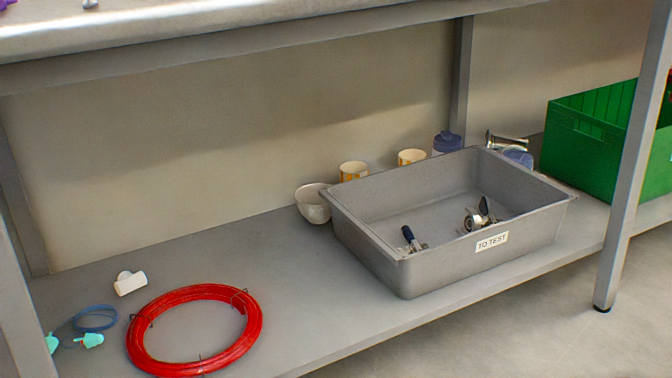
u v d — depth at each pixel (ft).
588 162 5.323
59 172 4.570
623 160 4.403
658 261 5.602
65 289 4.469
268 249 4.841
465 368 4.507
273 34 2.595
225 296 4.255
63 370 3.734
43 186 4.556
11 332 2.562
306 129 5.475
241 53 2.561
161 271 4.627
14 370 3.749
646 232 6.039
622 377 4.373
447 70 5.987
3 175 4.197
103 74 2.326
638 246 5.828
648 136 4.246
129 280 4.364
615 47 7.065
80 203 4.747
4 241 2.392
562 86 6.899
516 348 4.672
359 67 5.477
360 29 2.792
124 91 4.557
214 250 4.857
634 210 4.557
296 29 2.637
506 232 4.360
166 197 5.082
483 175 5.421
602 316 4.960
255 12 2.266
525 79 6.565
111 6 2.120
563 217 5.108
